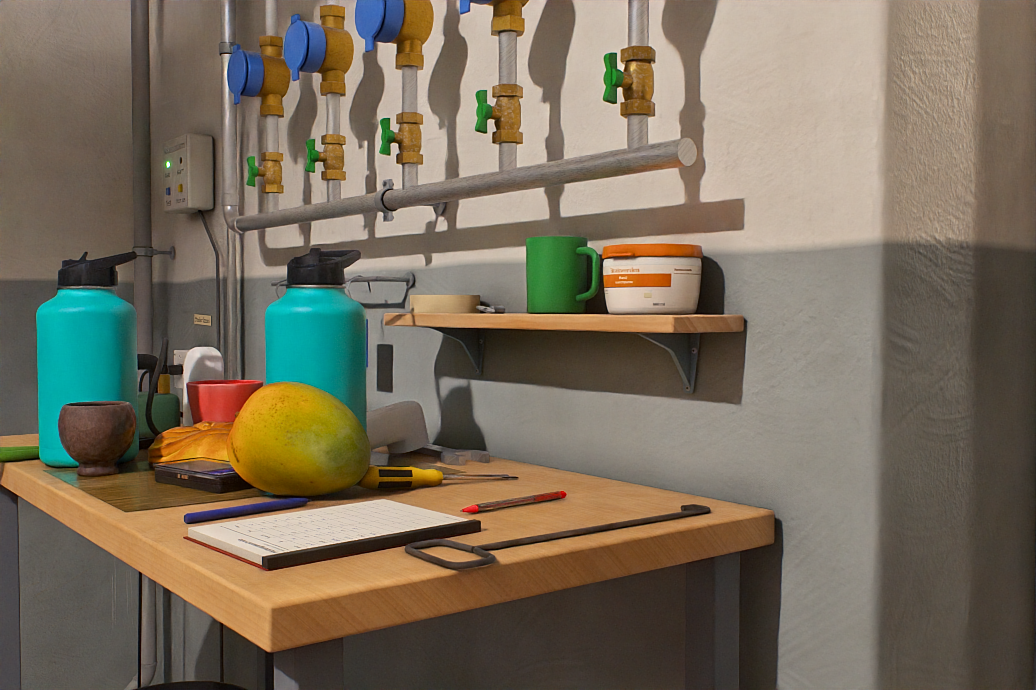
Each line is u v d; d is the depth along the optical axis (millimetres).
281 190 1786
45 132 2429
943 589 1041
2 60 2370
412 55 1409
